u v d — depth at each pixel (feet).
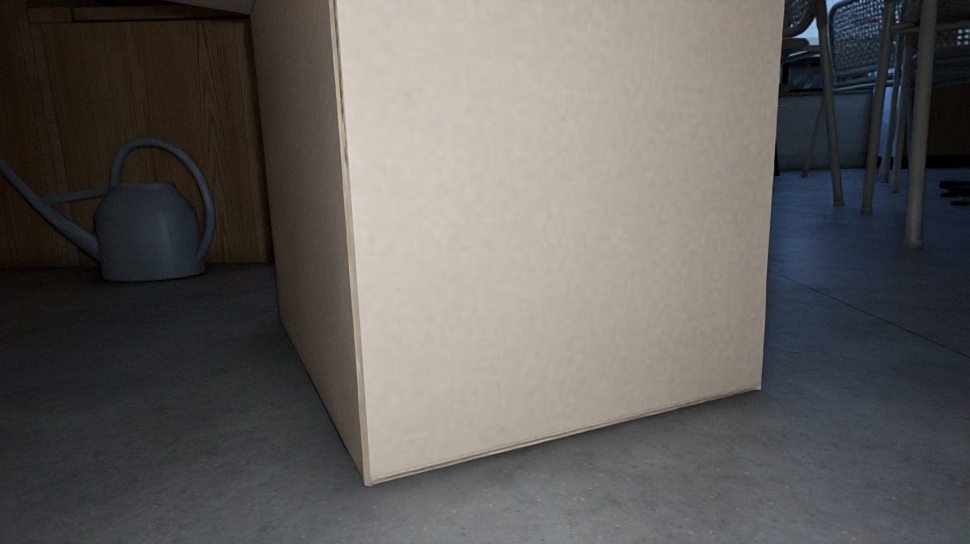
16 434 1.404
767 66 1.351
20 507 1.107
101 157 3.501
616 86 1.201
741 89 1.331
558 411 1.267
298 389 1.609
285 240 1.870
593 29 1.160
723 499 1.055
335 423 1.359
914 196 3.403
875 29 8.931
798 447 1.227
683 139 1.289
